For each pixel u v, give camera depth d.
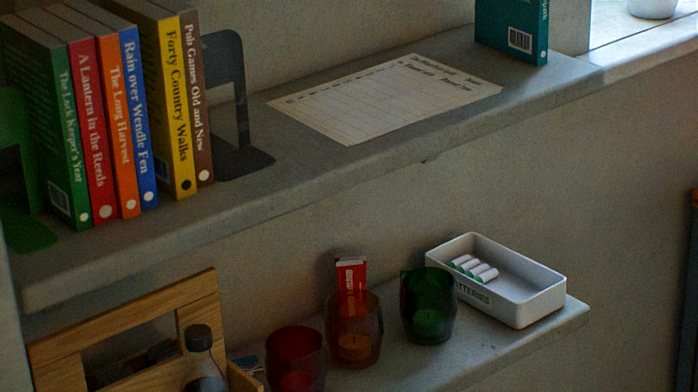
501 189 1.753
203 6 1.342
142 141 1.152
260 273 1.527
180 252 1.155
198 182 1.212
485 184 1.728
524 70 1.451
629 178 1.934
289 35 1.428
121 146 1.136
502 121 1.368
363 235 1.615
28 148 1.154
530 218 1.816
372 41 1.509
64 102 1.091
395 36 1.529
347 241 1.601
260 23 1.397
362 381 1.474
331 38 1.468
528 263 1.628
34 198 1.176
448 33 1.565
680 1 1.931
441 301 1.620
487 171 1.721
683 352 2.159
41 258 1.109
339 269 1.544
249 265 1.512
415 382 1.468
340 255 1.557
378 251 1.642
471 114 1.348
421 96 1.391
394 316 1.593
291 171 1.243
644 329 2.113
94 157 1.130
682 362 2.169
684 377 2.176
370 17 1.494
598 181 1.887
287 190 1.212
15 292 1.077
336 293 1.621
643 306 2.086
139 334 1.443
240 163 1.259
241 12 1.376
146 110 1.143
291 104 1.384
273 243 1.523
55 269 1.092
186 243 1.156
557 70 1.448
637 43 1.781
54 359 1.217
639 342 2.118
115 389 1.278
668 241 2.065
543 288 1.622
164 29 1.121
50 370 1.218
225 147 1.293
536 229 1.834
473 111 1.354
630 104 1.871
